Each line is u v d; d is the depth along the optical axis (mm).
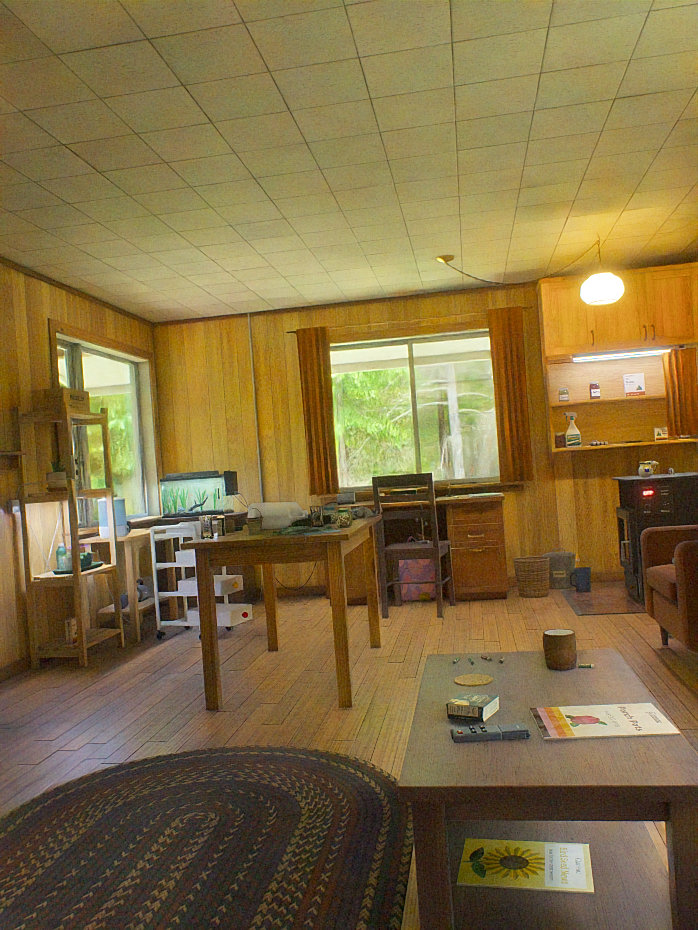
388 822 2255
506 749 1588
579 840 1793
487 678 2090
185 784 2645
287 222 4313
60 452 5033
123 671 4343
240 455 6643
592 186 4084
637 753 1518
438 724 1769
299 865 2044
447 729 1732
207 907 1873
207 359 6683
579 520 6192
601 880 1619
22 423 4562
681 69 2883
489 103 3046
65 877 2068
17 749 3150
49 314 5087
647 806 1411
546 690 1967
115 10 2279
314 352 6443
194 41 2468
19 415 4556
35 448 4810
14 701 3878
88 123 2973
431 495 5206
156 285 5484
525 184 3981
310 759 2792
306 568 6558
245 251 4811
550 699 1892
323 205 4079
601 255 5538
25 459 4693
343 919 1785
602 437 6147
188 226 4262
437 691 2025
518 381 6167
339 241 4743
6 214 3879
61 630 4957
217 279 5441
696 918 1380
